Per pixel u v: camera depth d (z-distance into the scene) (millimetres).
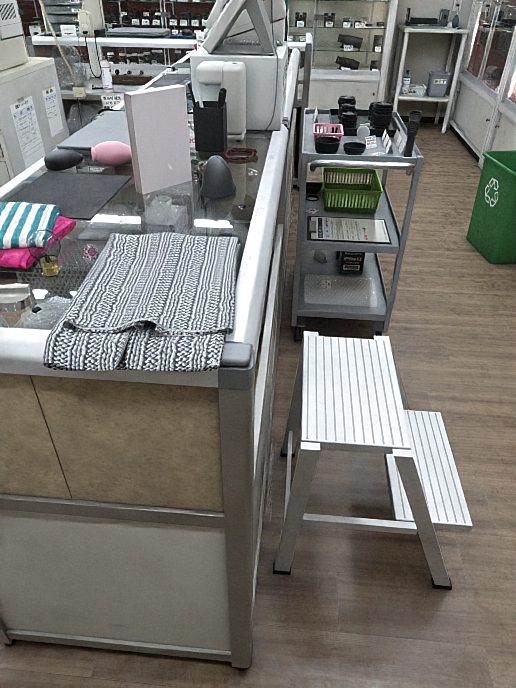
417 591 1315
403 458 1040
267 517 1487
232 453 704
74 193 1038
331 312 2049
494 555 1398
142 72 3601
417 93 4857
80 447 744
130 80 3588
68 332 638
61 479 794
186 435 708
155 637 1110
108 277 747
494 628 1244
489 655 1195
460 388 1950
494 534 1450
